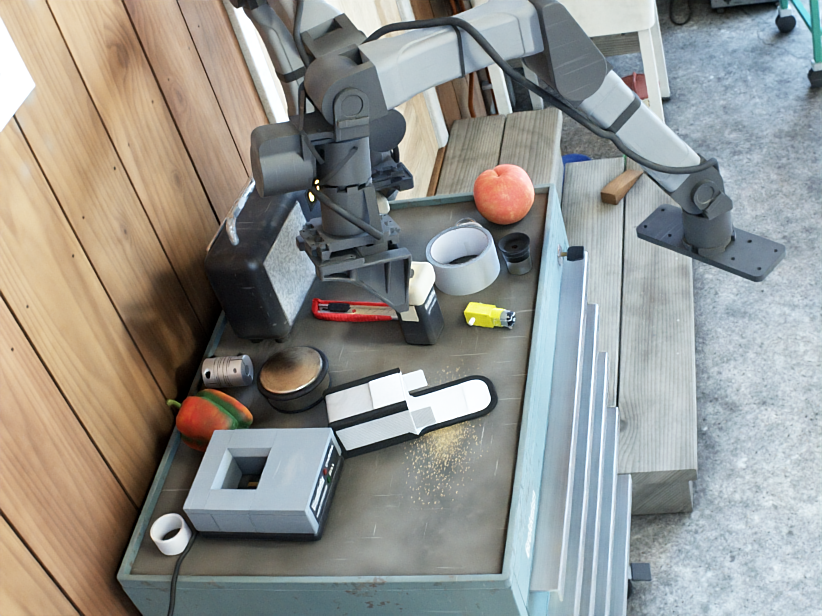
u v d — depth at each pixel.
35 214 1.206
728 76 3.528
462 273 1.471
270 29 1.552
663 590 2.184
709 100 3.449
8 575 1.097
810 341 2.583
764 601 2.100
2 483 1.106
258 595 1.220
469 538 1.189
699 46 3.712
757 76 3.489
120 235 1.381
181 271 1.530
